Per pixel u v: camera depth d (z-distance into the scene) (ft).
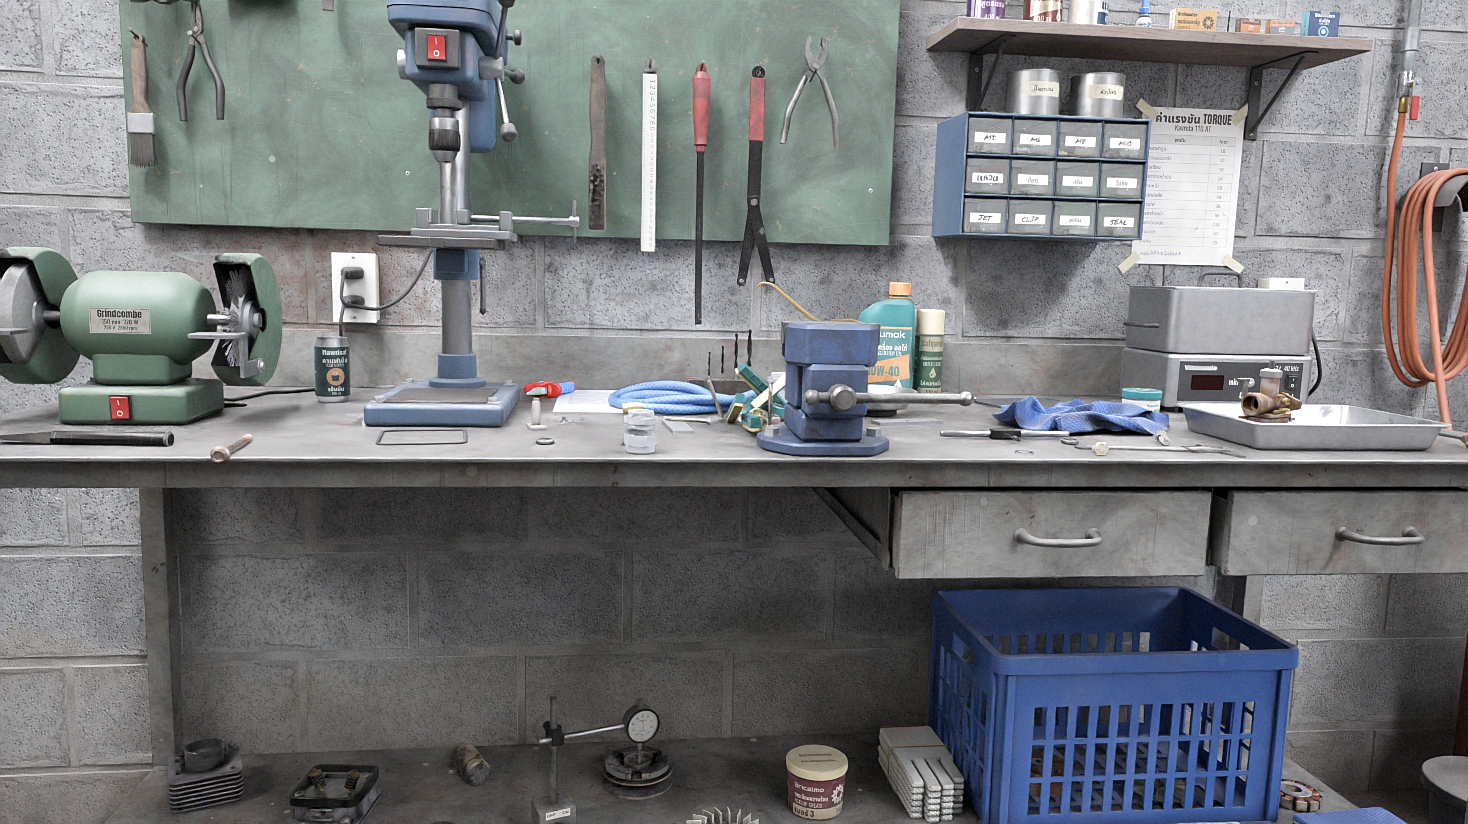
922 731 6.314
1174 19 6.147
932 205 6.447
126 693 6.228
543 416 5.075
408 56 4.792
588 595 6.507
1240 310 5.902
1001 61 6.380
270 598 6.259
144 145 5.604
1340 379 6.961
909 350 6.182
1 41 5.671
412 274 6.109
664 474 4.273
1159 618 6.718
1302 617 7.175
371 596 6.335
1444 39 6.733
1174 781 6.091
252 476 4.066
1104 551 4.554
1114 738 5.578
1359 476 4.679
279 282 6.021
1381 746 7.390
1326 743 7.329
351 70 5.807
